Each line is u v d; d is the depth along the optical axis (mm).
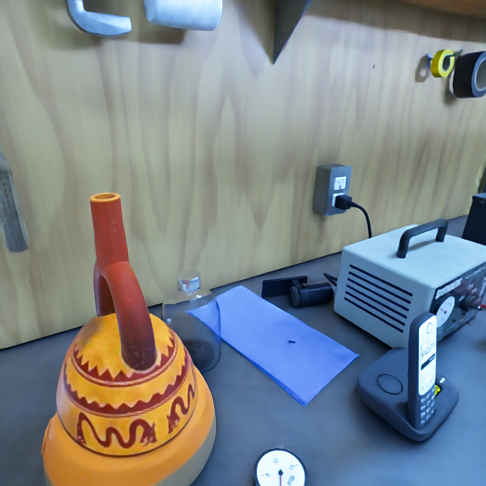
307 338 606
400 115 882
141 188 593
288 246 833
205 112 606
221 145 645
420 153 986
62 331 608
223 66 594
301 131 732
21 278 541
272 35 621
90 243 580
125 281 296
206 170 647
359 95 784
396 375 472
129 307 293
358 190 898
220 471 390
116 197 289
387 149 902
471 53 899
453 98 977
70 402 315
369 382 460
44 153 499
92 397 303
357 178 879
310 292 687
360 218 943
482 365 553
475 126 1091
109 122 530
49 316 586
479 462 406
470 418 460
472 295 588
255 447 417
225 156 657
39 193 513
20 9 432
